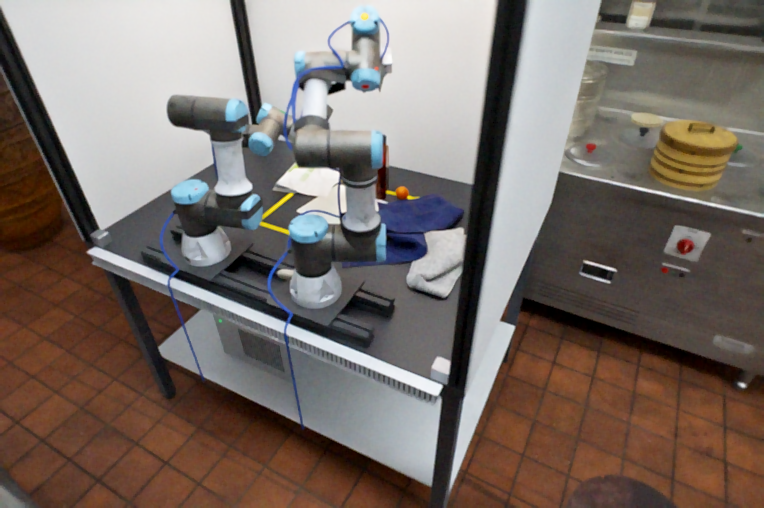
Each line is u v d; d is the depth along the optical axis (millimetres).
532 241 1408
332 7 1597
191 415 1893
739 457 1740
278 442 1800
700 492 1643
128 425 1862
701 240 1672
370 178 977
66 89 1307
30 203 2579
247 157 1906
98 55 1359
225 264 1309
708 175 1613
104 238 1445
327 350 1133
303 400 1670
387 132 1768
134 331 1717
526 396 1949
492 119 678
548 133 1040
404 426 1588
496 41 611
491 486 1664
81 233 1455
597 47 2116
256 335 1652
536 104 791
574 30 955
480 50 1456
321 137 933
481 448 1774
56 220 2822
